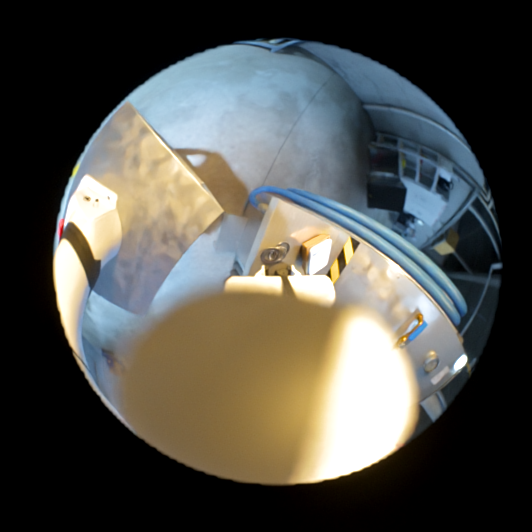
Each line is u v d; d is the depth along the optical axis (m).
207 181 0.795
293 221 0.314
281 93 0.451
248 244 1.015
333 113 0.736
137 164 0.083
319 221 0.366
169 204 0.174
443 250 2.007
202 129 0.486
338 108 0.682
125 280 0.166
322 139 0.975
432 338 0.147
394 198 1.384
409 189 1.646
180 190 0.172
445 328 0.113
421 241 4.092
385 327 0.303
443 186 0.580
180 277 1.123
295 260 0.415
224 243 1.065
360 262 0.404
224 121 0.519
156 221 0.173
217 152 0.682
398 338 0.255
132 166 0.077
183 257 1.039
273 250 0.325
